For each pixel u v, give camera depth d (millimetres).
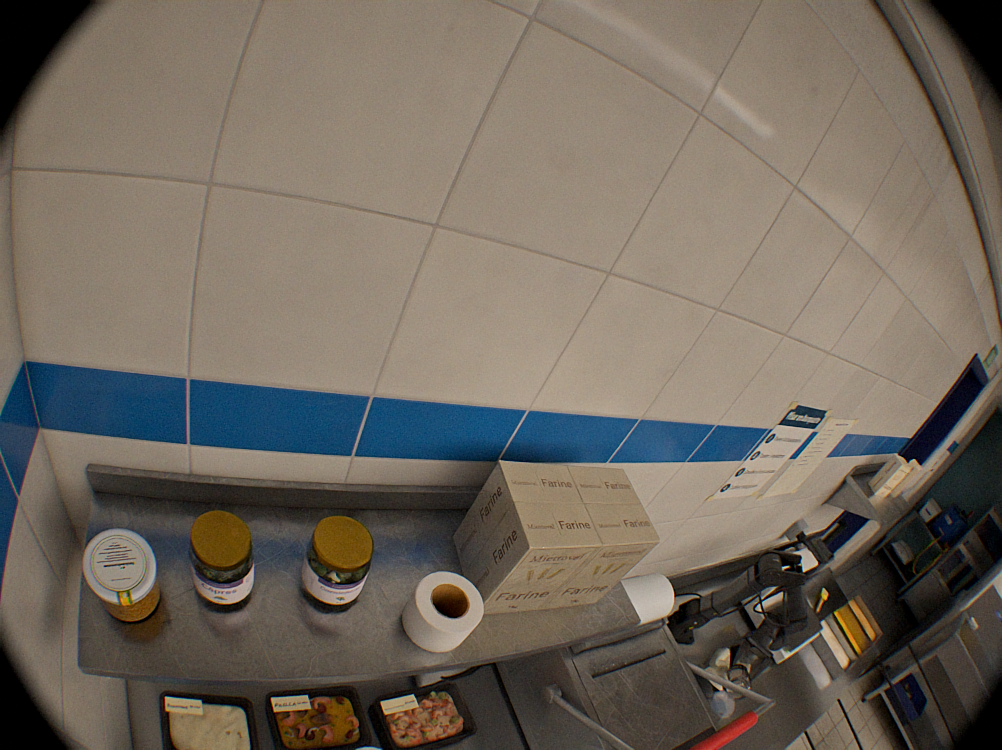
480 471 693
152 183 298
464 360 546
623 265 531
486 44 327
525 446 689
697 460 915
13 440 303
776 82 417
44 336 324
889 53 411
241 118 299
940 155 574
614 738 686
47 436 388
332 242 401
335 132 338
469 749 863
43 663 293
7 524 276
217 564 398
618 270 533
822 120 467
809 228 590
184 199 320
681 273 568
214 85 272
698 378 728
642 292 568
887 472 1474
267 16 252
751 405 852
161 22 217
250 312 414
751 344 721
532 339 560
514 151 402
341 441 563
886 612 3448
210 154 307
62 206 267
